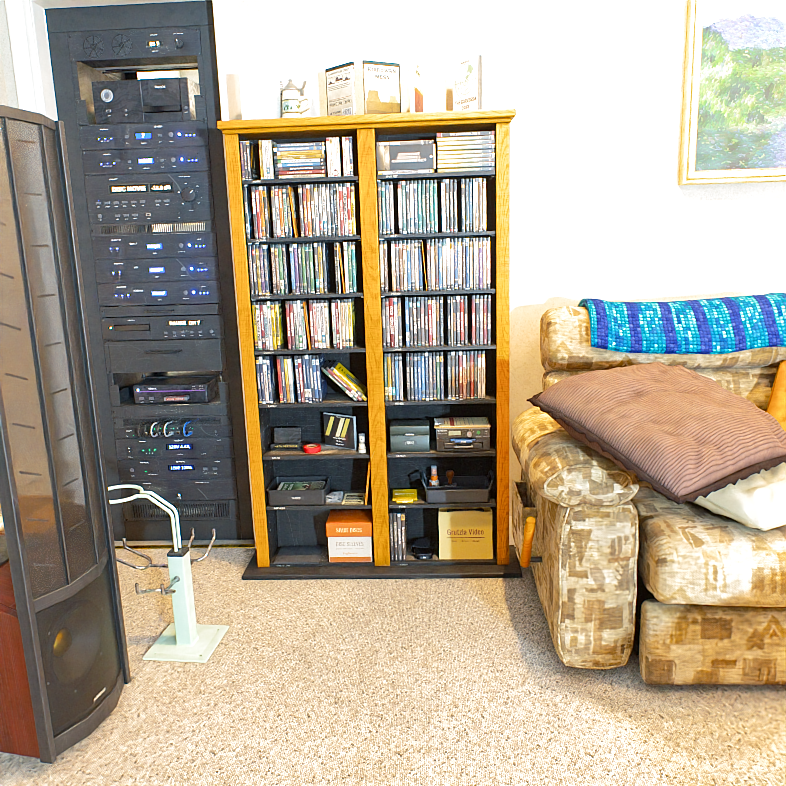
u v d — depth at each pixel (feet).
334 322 8.178
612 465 6.053
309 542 9.230
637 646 6.821
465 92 7.796
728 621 6.067
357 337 8.729
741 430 5.908
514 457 9.072
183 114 8.680
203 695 6.455
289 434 8.842
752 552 5.834
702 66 7.949
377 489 8.520
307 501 8.622
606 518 6.134
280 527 9.225
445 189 7.819
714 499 6.159
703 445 5.641
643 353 7.493
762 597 5.795
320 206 7.903
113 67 8.976
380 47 8.137
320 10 8.085
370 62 7.643
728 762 5.440
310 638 7.317
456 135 7.685
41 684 5.413
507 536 8.567
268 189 8.017
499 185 7.730
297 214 8.186
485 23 8.033
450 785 5.305
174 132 8.691
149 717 6.180
